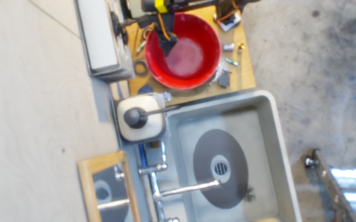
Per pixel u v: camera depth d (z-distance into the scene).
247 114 2.152
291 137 2.680
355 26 2.687
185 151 2.158
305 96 2.685
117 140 1.355
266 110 1.947
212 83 1.807
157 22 1.533
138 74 1.813
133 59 1.822
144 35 1.811
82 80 1.081
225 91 1.804
